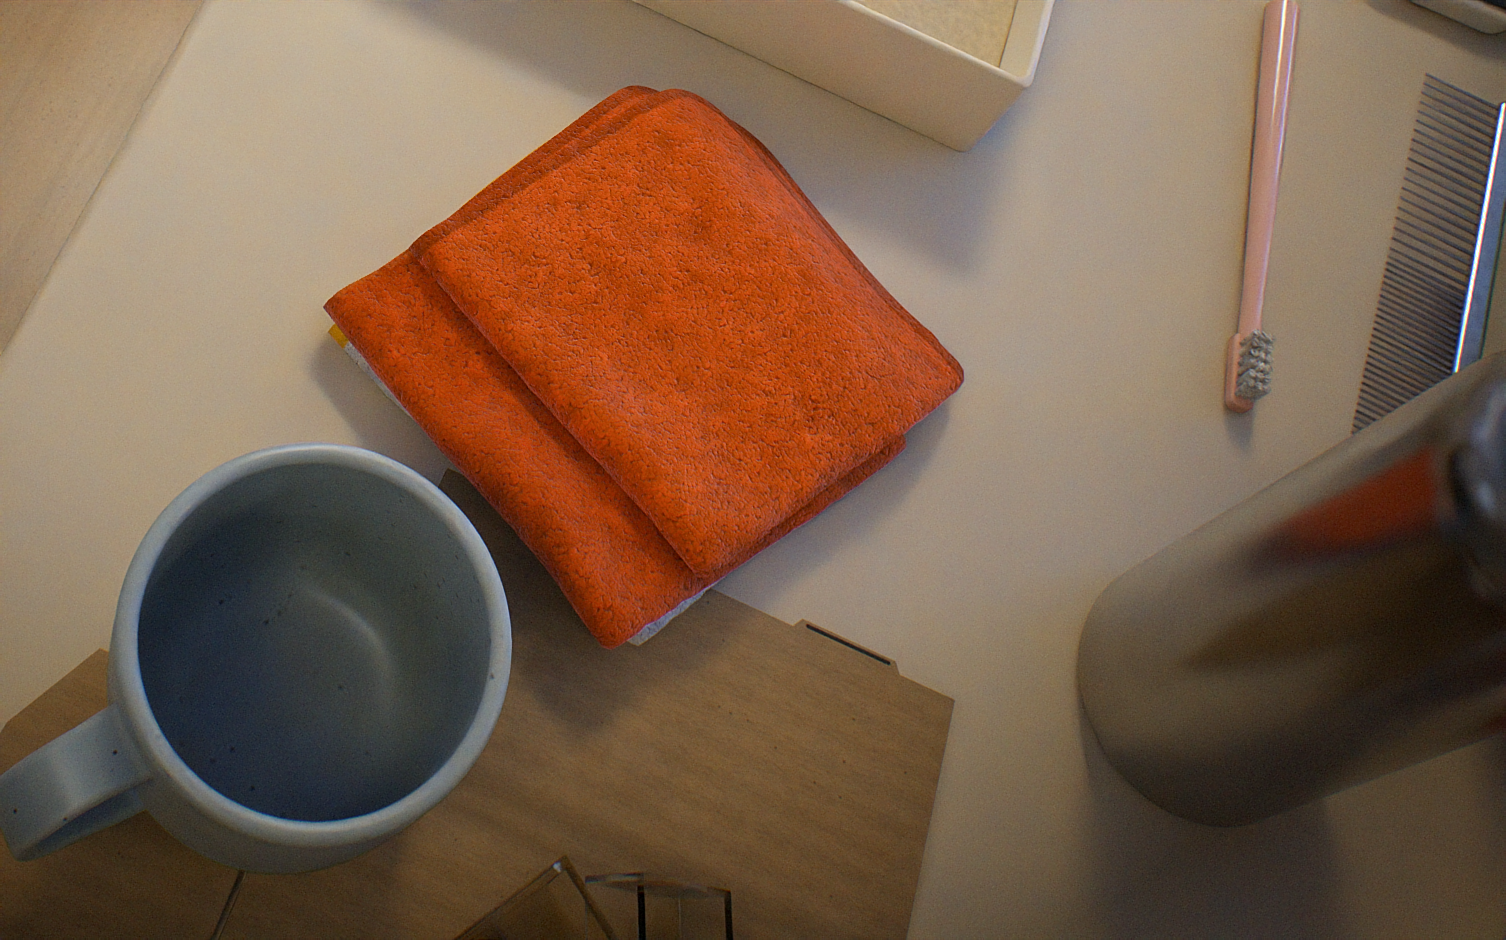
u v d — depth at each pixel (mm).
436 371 578
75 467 558
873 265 649
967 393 635
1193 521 632
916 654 590
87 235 591
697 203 617
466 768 464
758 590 588
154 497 559
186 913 508
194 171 609
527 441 570
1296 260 690
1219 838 584
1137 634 568
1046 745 586
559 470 567
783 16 654
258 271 599
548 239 599
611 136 622
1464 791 610
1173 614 552
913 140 676
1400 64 744
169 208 601
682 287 602
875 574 599
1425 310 690
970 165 677
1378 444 486
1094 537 621
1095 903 567
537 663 559
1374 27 750
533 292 590
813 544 598
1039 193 678
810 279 614
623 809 545
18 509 549
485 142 638
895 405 602
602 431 570
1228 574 530
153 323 583
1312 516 500
